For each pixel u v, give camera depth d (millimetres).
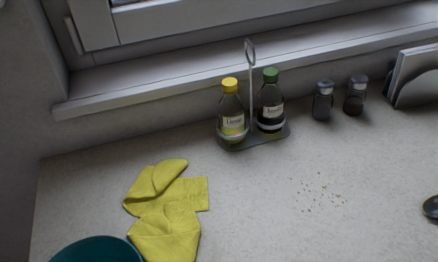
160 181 694
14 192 822
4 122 704
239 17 783
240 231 622
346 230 609
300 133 780
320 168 708
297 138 770
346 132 772
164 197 681
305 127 792
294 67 774
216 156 749
